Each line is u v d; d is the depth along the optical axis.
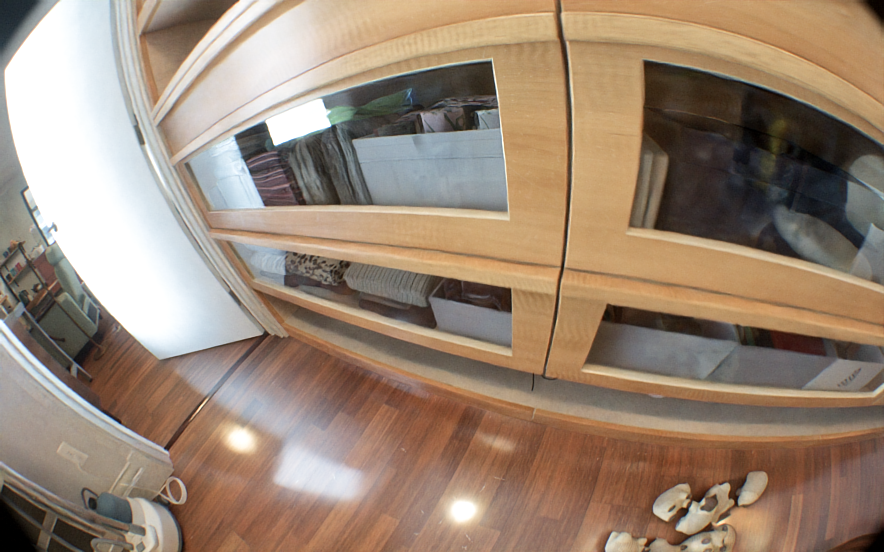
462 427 0.741
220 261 0.830
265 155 0.440
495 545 0.442
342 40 0.222
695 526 0.297
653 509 0.400
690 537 0.292
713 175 0.200
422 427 0.755
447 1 0.165
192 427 0.744
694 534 0.307
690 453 0.508
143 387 0.898
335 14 0.197
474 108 0.347
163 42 0.330
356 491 0.595
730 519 0.288
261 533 0.446
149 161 0.565
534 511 0.505
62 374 0.406
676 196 0.235
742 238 0.220
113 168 0.490
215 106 0.358
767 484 0.306
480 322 0.527
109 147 0.439
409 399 0.839
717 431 0.471
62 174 0.358
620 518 0.430
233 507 0.503
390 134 0.342
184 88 0.322
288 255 0.733
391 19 0.192
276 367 0.993
